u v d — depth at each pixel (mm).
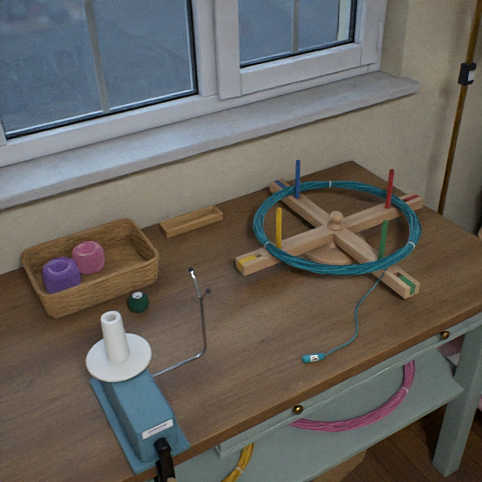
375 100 1674
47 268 1308
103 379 995
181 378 1126
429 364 1634
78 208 1433
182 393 1097
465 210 2274
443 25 1740
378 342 1186
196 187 1579
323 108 1598
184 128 1520
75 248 1375
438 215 1552
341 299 1295
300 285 1338
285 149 1670
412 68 1762
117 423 1032
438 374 1604
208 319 1257
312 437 1454
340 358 1155
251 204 1625
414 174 2012
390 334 1204
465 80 1682
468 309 1260
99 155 1412
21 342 1218
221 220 1565
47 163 1387
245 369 1139
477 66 1903
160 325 1246
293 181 1720
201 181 1578
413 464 1809
